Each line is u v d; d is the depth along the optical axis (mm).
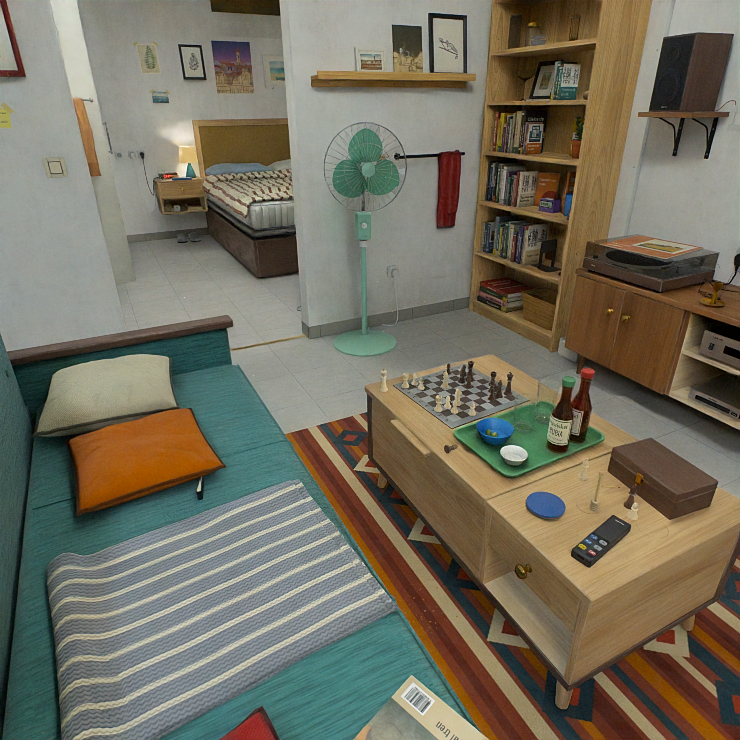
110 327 2724
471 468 1406
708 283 2388
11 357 1668
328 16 2613
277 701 852
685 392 2318
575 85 2704
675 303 2188
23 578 1094
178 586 1047
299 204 2942
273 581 1056
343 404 2561
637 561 1119
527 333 3247
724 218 2349
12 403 1511
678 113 2195
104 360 1701
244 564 1096
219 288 4197
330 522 1207
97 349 1771
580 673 1173
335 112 2811
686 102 2178
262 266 4364
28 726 825
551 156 2876
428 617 1491
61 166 2357
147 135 5312
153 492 1280
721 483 2011
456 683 1321
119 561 1106
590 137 2576
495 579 1432
